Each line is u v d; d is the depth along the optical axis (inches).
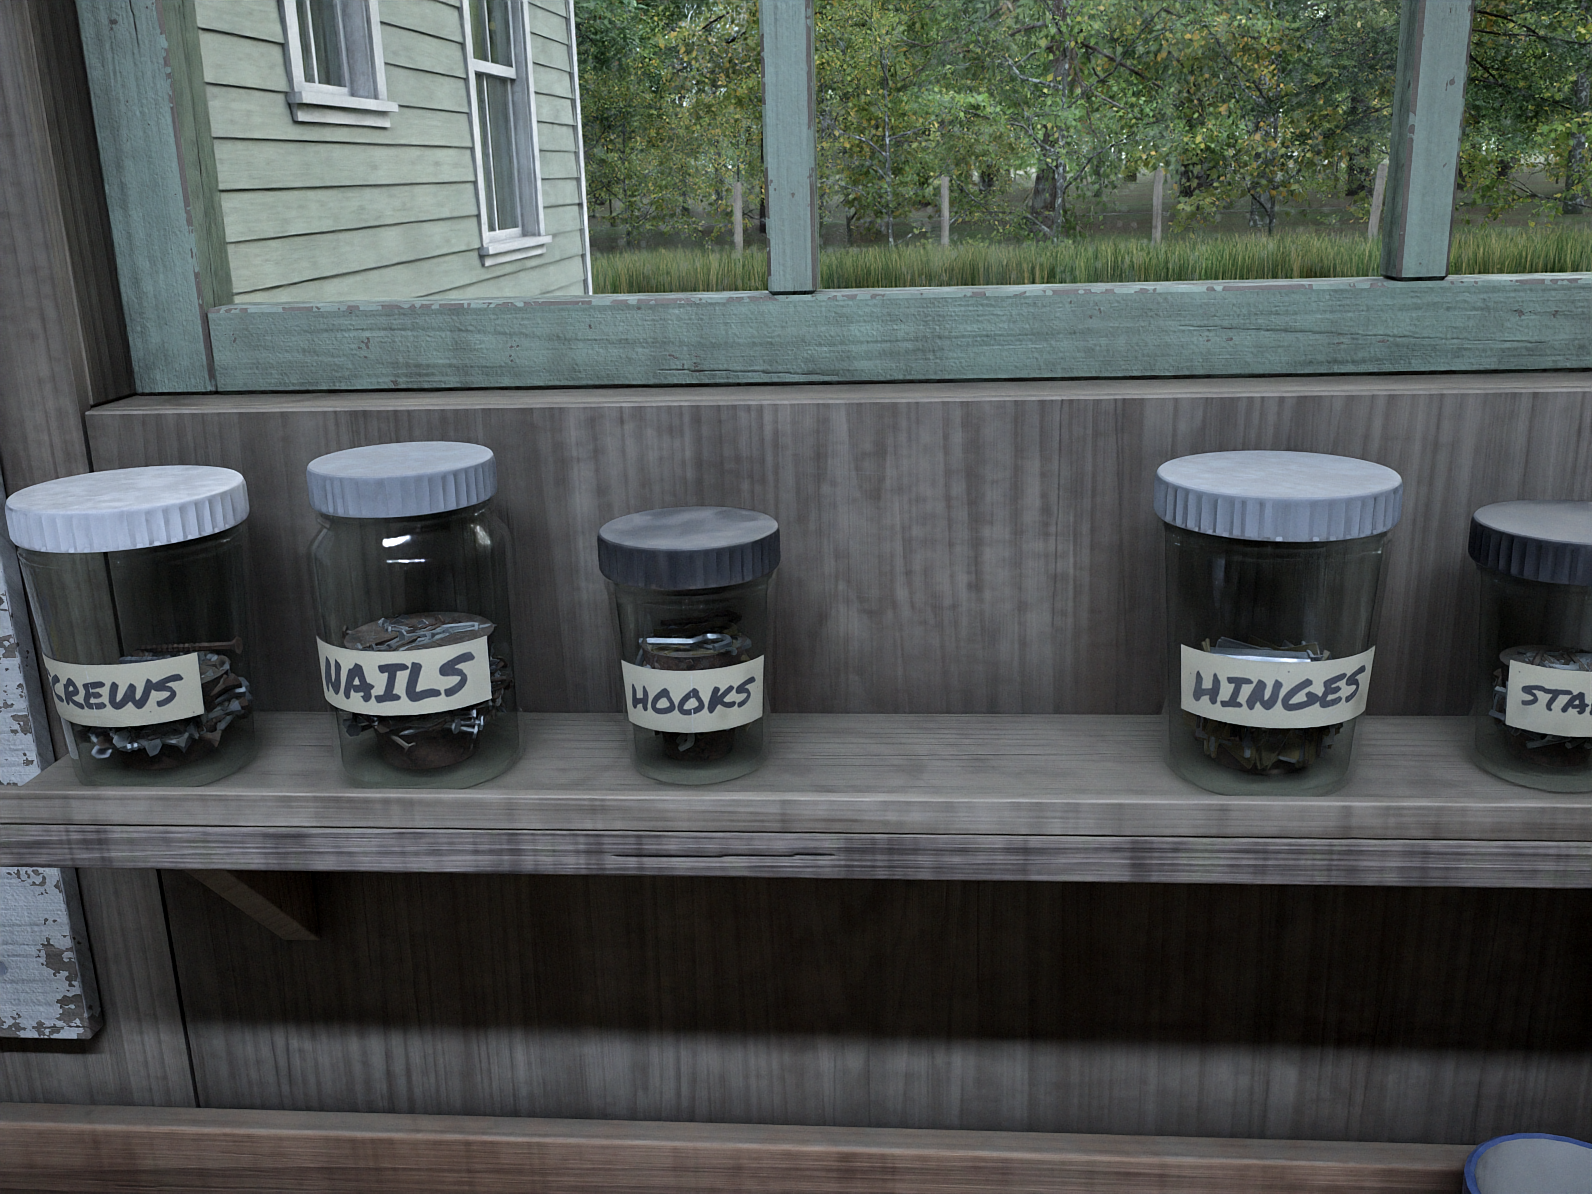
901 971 26.95
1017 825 20.59
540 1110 28.49
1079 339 25.16
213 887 24.78
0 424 25.40
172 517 21.61
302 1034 28.46
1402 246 24.45
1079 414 23.76
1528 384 23.59
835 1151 27.18
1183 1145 26.96
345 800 21.38
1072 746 23.72
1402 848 20.20
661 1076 28.04
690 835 21.08
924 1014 27.16
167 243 26.04
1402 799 20.14
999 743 23.93
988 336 25.27
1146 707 25.09
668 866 21.24
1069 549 24.42
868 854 20.91
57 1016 28.07
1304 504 19.69
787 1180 27.44
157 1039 28.79
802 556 24.84
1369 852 20.25
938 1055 27.39
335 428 24.90
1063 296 24.97
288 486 25.27
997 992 26.90
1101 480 24.04
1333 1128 27.11
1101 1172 26.80
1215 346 25.00
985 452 24.07
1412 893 25.65
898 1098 27.73
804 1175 27.37
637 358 25.90
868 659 25.27
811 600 25.05
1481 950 25.84
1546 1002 26.02
